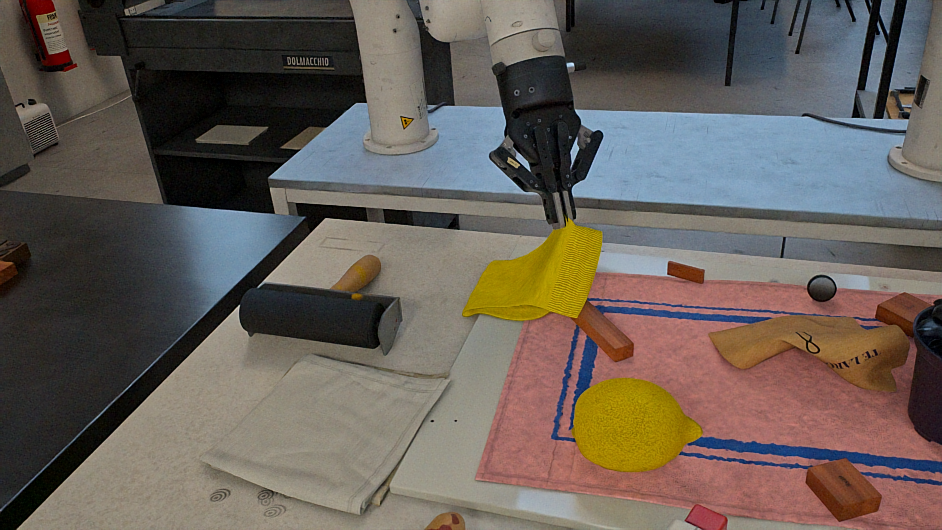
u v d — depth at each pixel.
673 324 0.822
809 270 0.917
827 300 0.832
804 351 0.769
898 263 2.583
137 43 2.519
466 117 1.378
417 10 2.394
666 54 4.763
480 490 0.647
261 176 3.219
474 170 1.178
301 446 0.708
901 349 0.694
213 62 2.462
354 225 1.096
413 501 0.654
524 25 0.797
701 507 0.358
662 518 0.609
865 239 0.997
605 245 1.000
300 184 1.196
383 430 0.719
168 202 2.822
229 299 0.970
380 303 0.823
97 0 2.456
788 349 0.738
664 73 4.452
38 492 0.715
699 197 1.051
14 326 0.931
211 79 2.988
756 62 4.510
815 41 4.784
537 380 0.759
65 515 0.668
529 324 0.840
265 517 0.651
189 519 0.654
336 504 0.645
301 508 0.656
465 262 0.988
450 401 0.745
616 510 0.619
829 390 0.718
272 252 1.053
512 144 0.821
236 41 2.406
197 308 0.937
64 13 4.394
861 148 1.151
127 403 0.815
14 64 4.120
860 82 3.249
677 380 0.745
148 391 0.844
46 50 4.154
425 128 1.275
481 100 4.268
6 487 0.701
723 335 0.783
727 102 3.983
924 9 5.239
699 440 0.675
